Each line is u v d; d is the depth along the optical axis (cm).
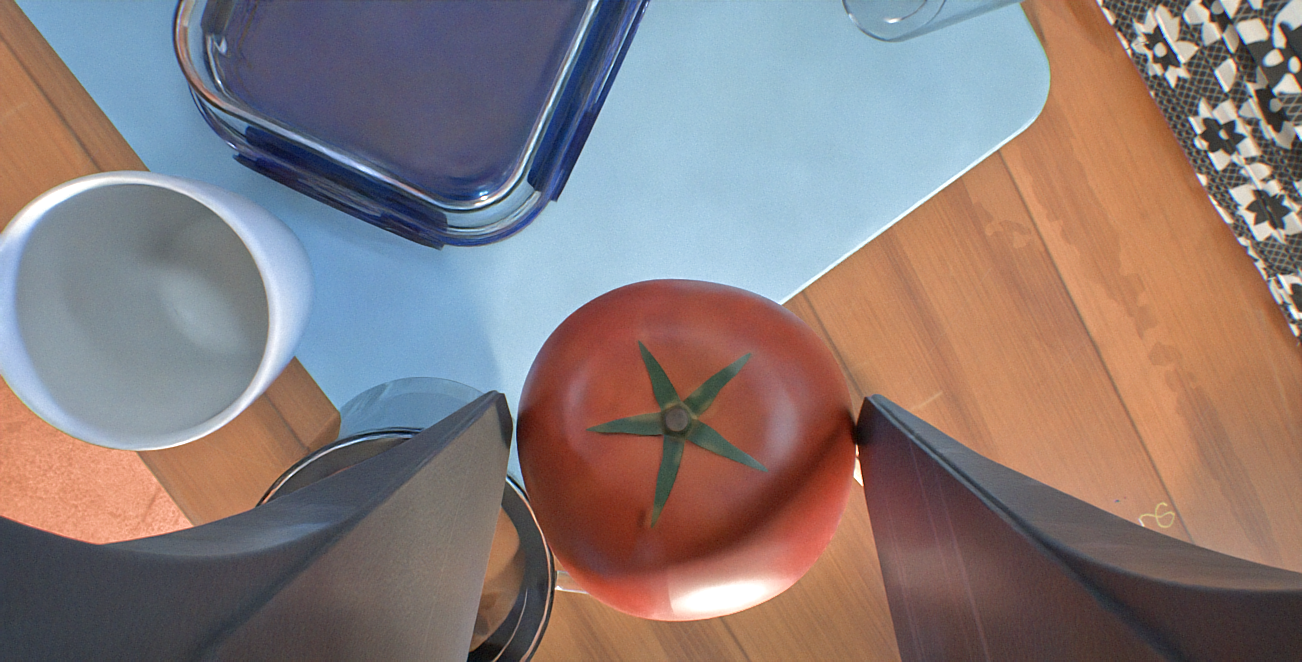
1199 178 38.1
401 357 34.5
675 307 14.3
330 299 33.8
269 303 23.8
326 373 34.2
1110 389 39.3
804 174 35.6
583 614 37.5
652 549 13.3
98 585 5.1
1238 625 5.3
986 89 36.1
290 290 25.4
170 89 31.8
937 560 10.7
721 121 34.8
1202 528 41.1
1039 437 39.2
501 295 34.7
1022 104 36.4
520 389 35.3
